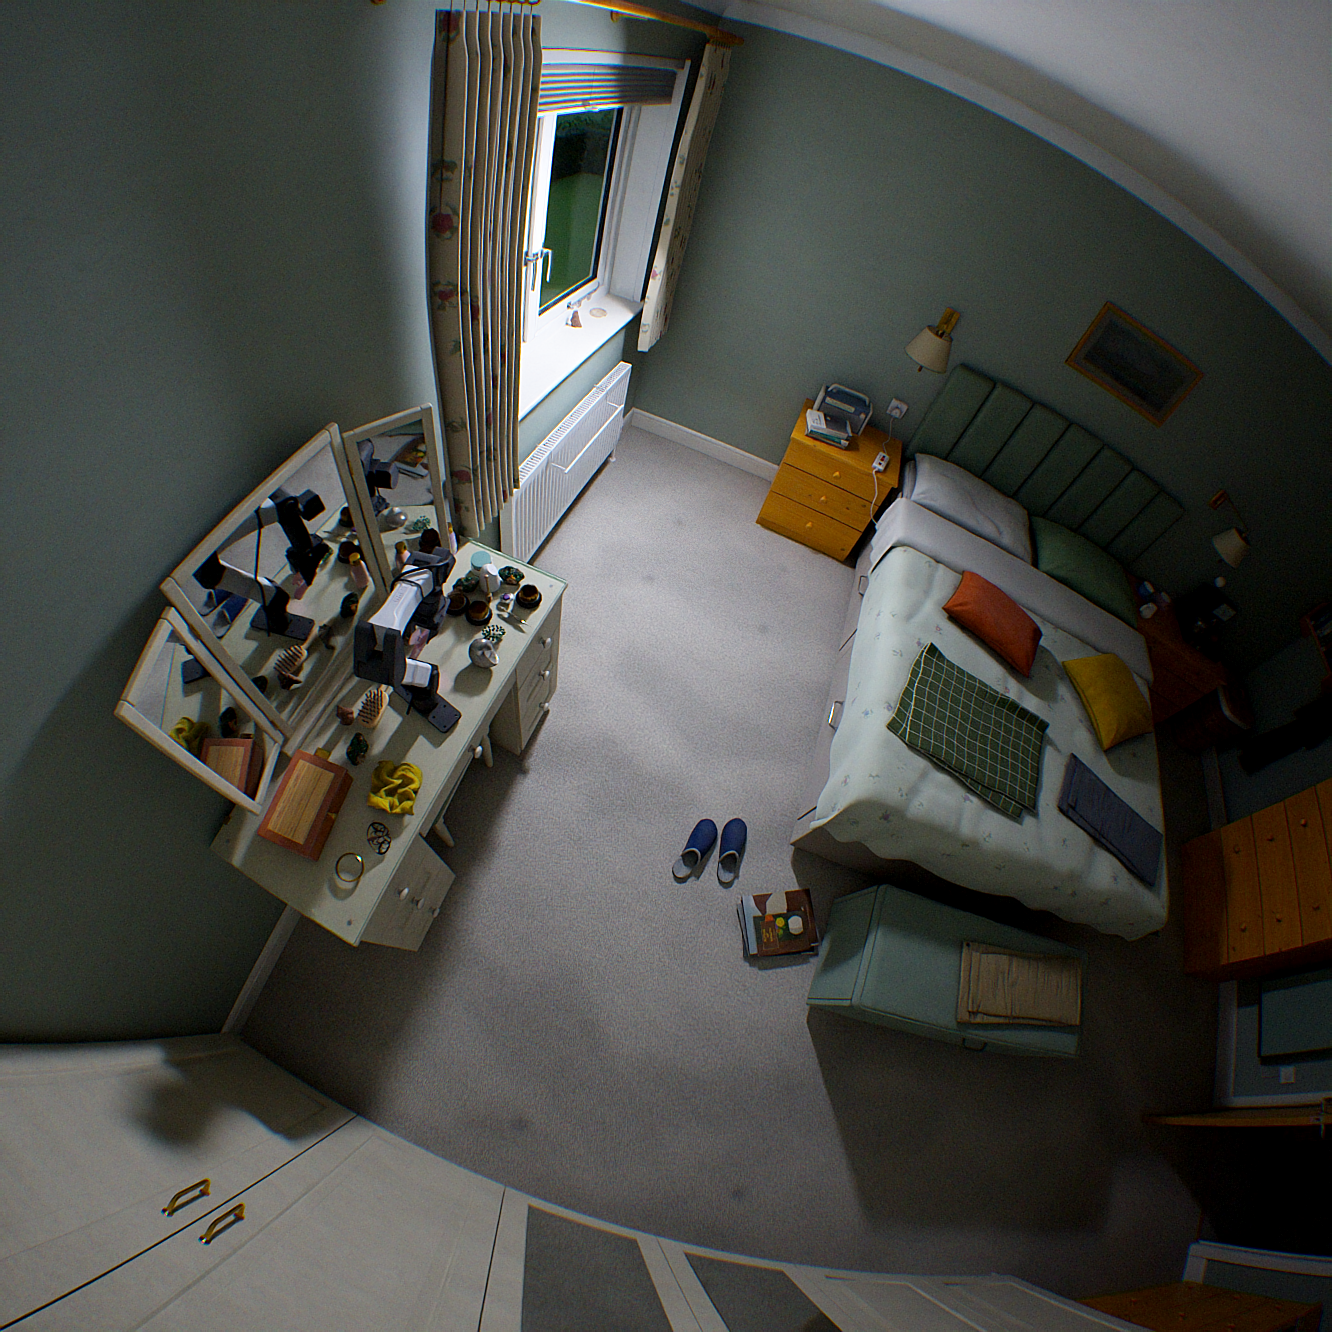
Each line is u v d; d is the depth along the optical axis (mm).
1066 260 1772
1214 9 167
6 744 505
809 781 2222
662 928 1910
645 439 3292
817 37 1438
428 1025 1561
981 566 2284
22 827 549
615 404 2616
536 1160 1396
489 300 1158
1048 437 2362
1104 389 2111
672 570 2786
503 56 705
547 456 2103
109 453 563
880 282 2204
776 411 2951
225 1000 1269
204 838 1062
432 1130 1375
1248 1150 1560
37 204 289
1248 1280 882
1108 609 2426
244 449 832
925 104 1525
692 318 2678
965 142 1585
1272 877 1837
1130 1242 1330
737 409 3027
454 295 1039
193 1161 605
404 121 738
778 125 1794
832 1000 1645
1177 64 314
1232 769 2703
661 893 1978
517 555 2282
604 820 2080
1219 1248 1136
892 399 2641
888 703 1825
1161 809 1847
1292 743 2263
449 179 825
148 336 541
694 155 1798
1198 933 2146
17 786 534
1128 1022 1956
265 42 411
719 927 1951
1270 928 1723
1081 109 893
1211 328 1642
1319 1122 893
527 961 1753
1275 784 2317
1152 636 2535
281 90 490
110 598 655
